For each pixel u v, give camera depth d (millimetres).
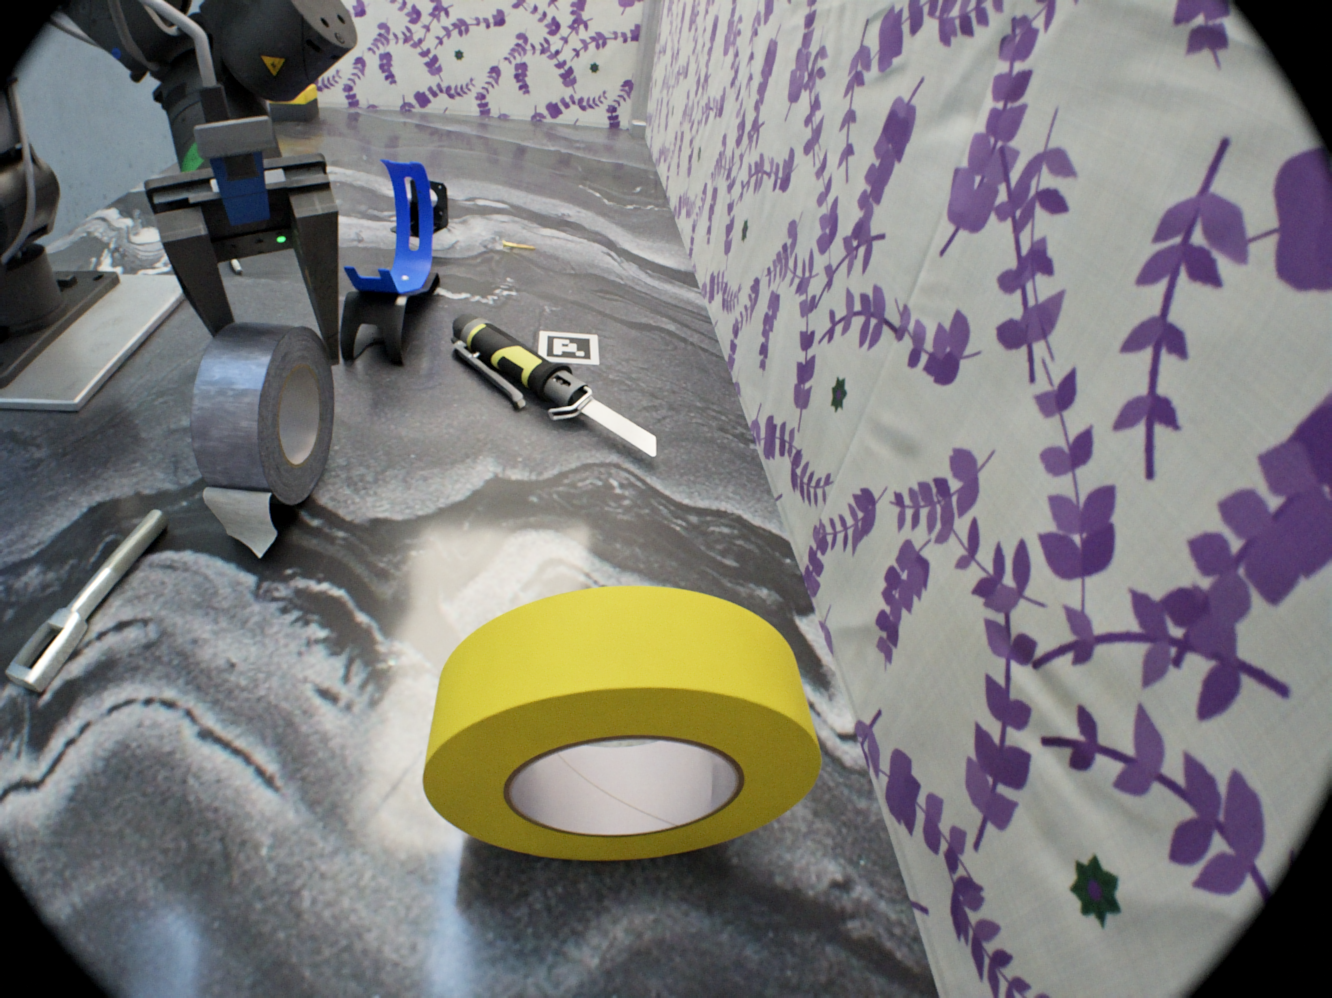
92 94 1726
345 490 408
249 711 289
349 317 511
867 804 295
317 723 290
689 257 786
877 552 313
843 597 347
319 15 340
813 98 410
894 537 298
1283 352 127
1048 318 205
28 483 371
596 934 240
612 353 585
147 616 317
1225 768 135
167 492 385
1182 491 154
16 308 450
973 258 246
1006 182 226
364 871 245
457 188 882
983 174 239
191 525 368
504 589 365
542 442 472
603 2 1134
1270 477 130
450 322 590
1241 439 138
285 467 362
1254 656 131
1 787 234
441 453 448
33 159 417
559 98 1239
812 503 393
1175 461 157
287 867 241
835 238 374
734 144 600
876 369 322
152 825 242
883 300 317
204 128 279
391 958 223
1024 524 214
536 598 364
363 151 978
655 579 386
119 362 475
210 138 283
